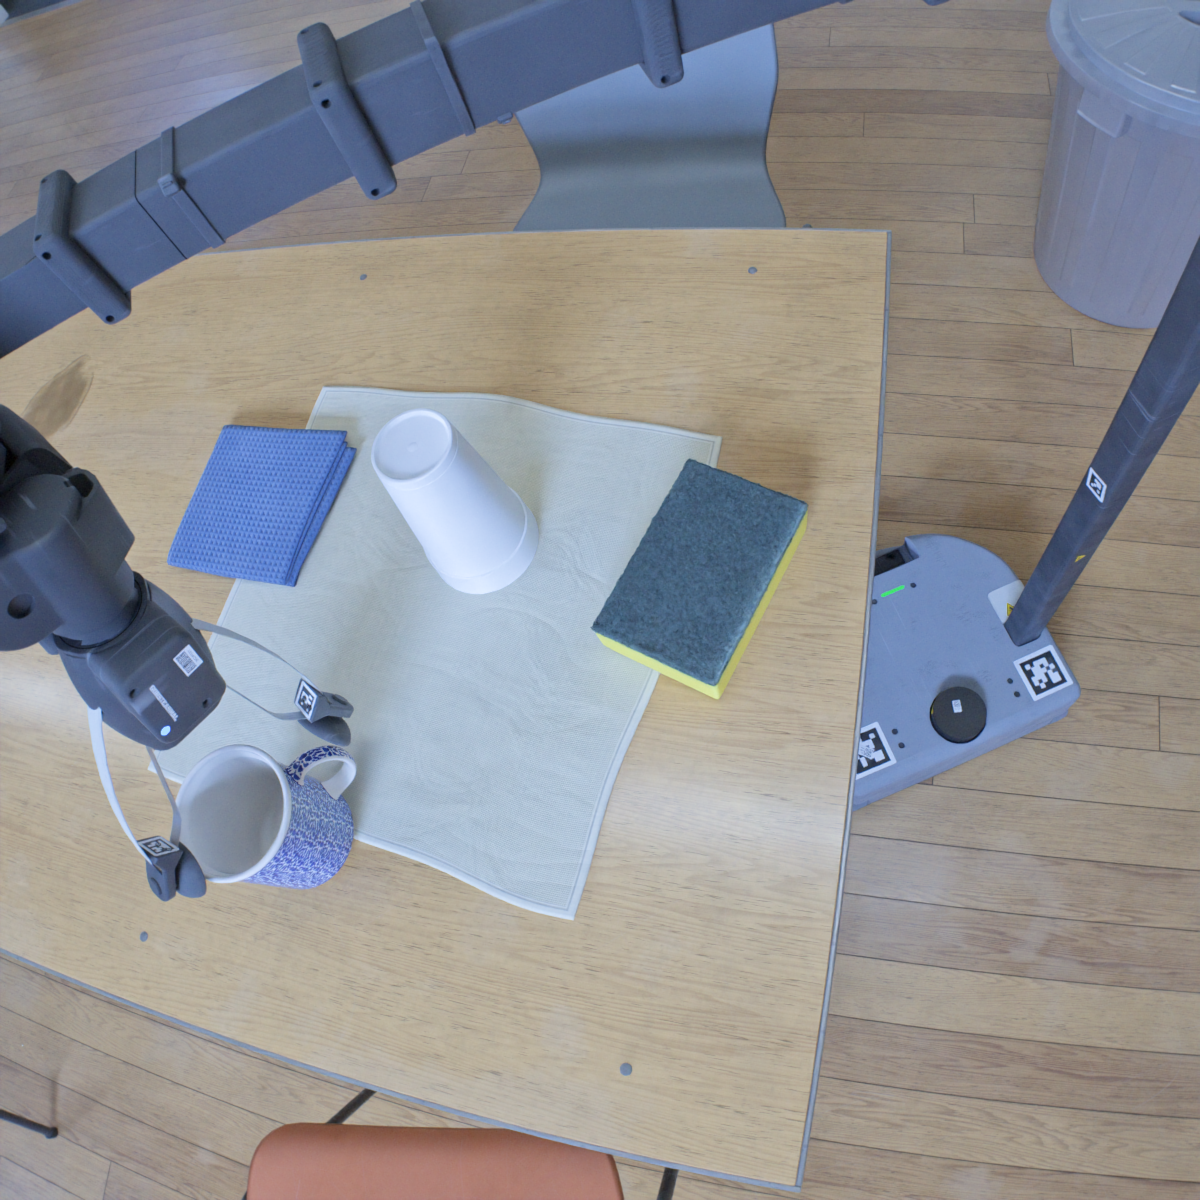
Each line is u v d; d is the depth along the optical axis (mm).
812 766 577
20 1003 1389
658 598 604
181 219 292
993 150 1672
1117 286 1364
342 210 2001
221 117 285
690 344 731
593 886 576
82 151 2449
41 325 307
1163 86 1002
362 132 281
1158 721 1195
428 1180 768
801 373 697
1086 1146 1003
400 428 573
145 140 2372
